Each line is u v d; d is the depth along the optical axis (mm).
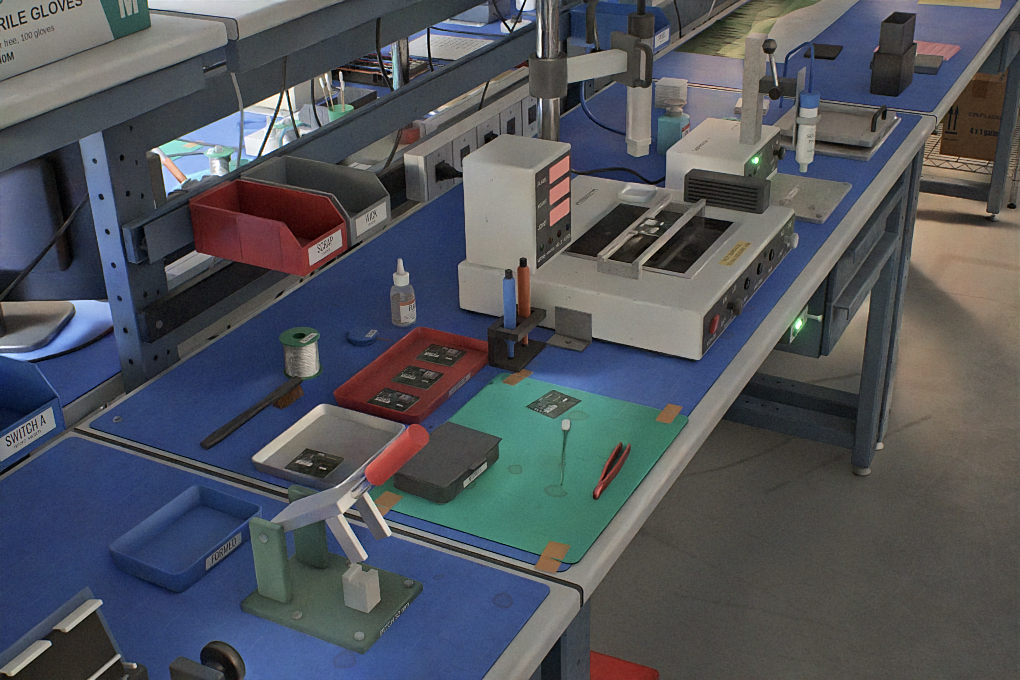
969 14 3632
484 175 1900
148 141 1868
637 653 2662
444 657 1319
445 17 2528
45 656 1003
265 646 1341
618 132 2754
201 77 1321
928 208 4769
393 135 2735
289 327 1994
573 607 1405
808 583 2850
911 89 3013
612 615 2770
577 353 1896
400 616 1378
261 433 1717
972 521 3039
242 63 1374
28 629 1373
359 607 1367
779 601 2798
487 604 1393
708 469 3262
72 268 2045
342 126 2102
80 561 1477
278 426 1732
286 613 1369
